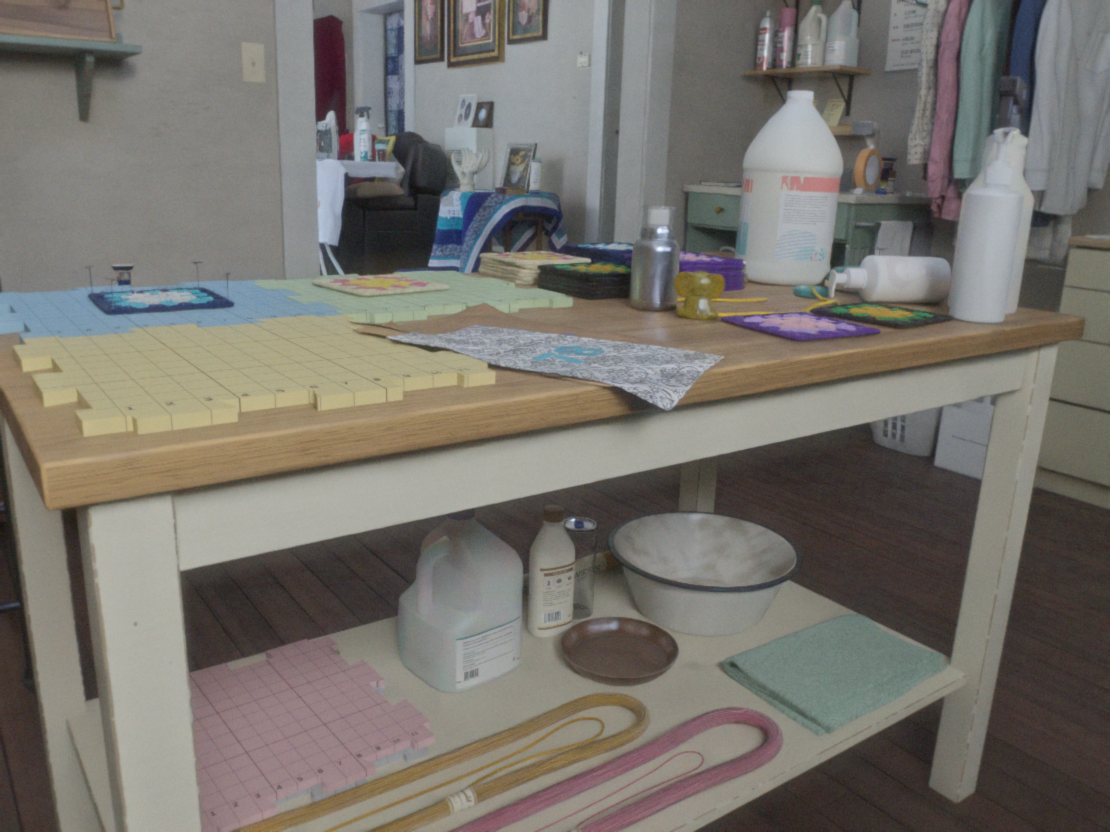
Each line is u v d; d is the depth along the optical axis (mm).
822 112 3851
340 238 5587
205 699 1200
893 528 2502
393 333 863
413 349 814
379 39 7339
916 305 1274
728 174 4081
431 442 668
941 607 2053
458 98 6201
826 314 1143
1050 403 2774
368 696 1222
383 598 2007
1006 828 1355
